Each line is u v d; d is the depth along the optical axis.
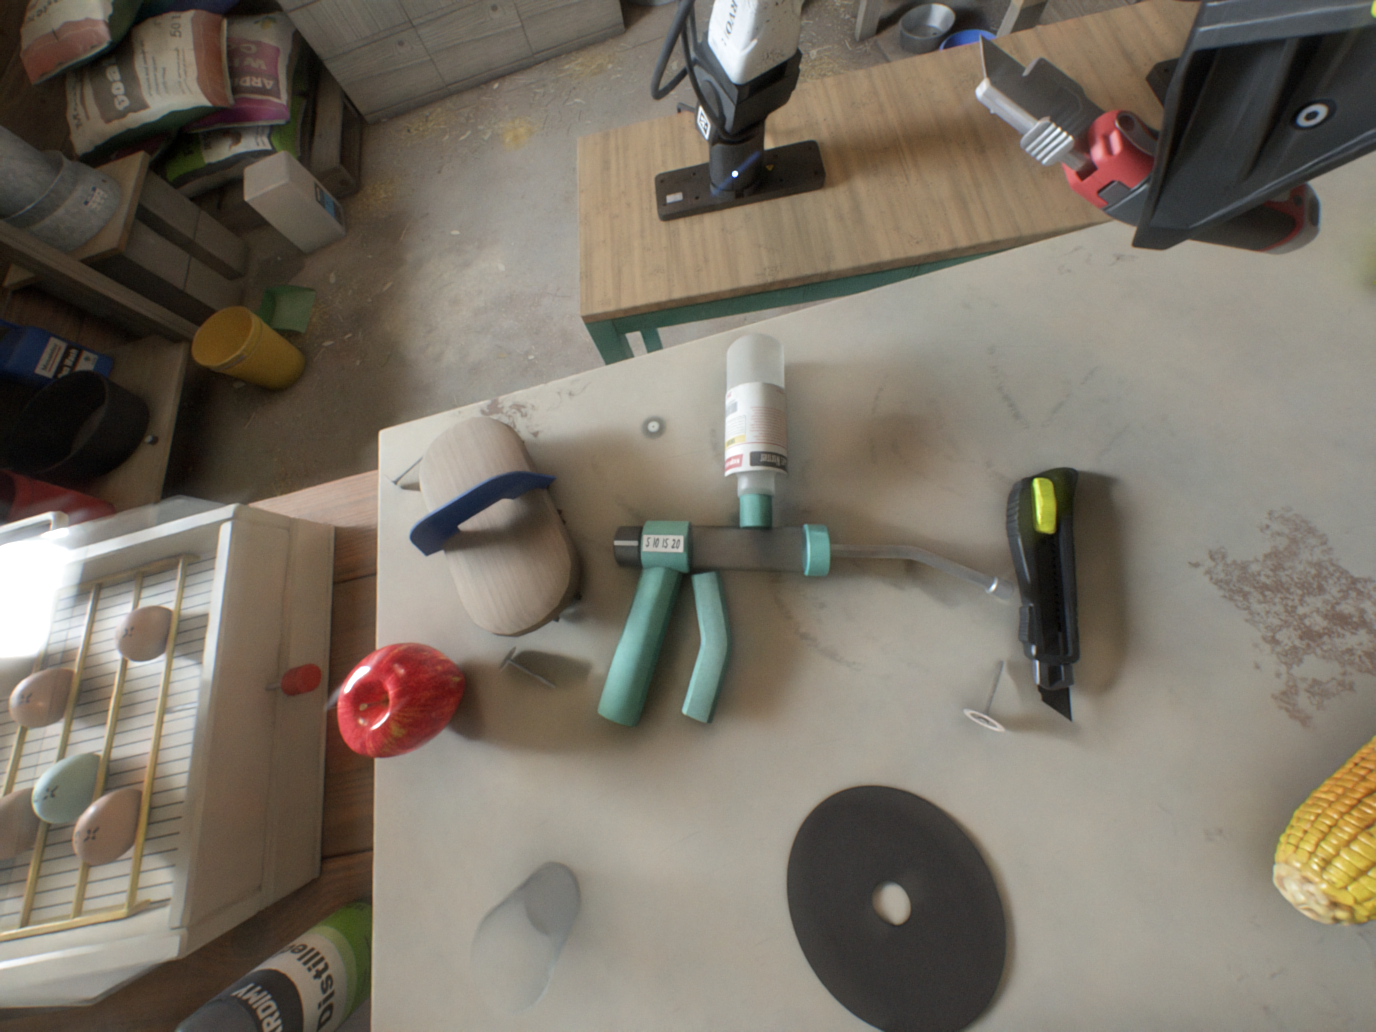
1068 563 0.292
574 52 2.054
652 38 1.989
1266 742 0.259
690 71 0.338
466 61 2.012
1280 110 0.133
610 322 0.523
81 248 1.518
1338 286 0.329
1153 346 0.338
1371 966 0.227
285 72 1.873
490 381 1.560
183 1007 0.405
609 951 0.282
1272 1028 0.226
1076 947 0.247
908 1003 0.250
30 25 1.541
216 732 0.367
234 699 0.385
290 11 1.757
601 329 0.533
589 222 0.549
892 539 0.328
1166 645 0.281
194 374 1.831
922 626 0.308
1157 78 0.462
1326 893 0.217
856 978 0.257
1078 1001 0.241
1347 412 0.303
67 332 1.695
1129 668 0.281
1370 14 0.106
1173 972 0.238
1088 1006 0.239
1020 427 0.337
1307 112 0.131
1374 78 0.120
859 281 0.490
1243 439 0.309
